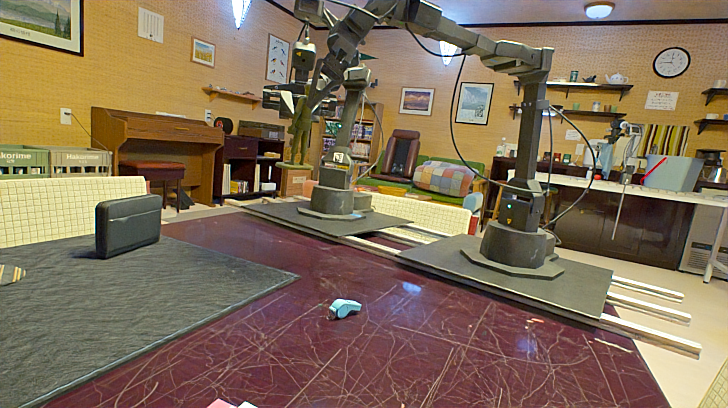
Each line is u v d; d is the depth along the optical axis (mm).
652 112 3911
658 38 3830
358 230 984
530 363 485
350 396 380
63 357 380
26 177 2441
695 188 3390
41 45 2655
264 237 910
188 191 3979
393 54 5050
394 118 5134
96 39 2977
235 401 354
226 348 436
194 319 484
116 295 522
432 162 4337
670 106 3837
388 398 384
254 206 1129
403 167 4869
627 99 3992
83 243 708
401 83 5042
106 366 374
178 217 3282
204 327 476
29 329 420
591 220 3773
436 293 685
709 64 3681
